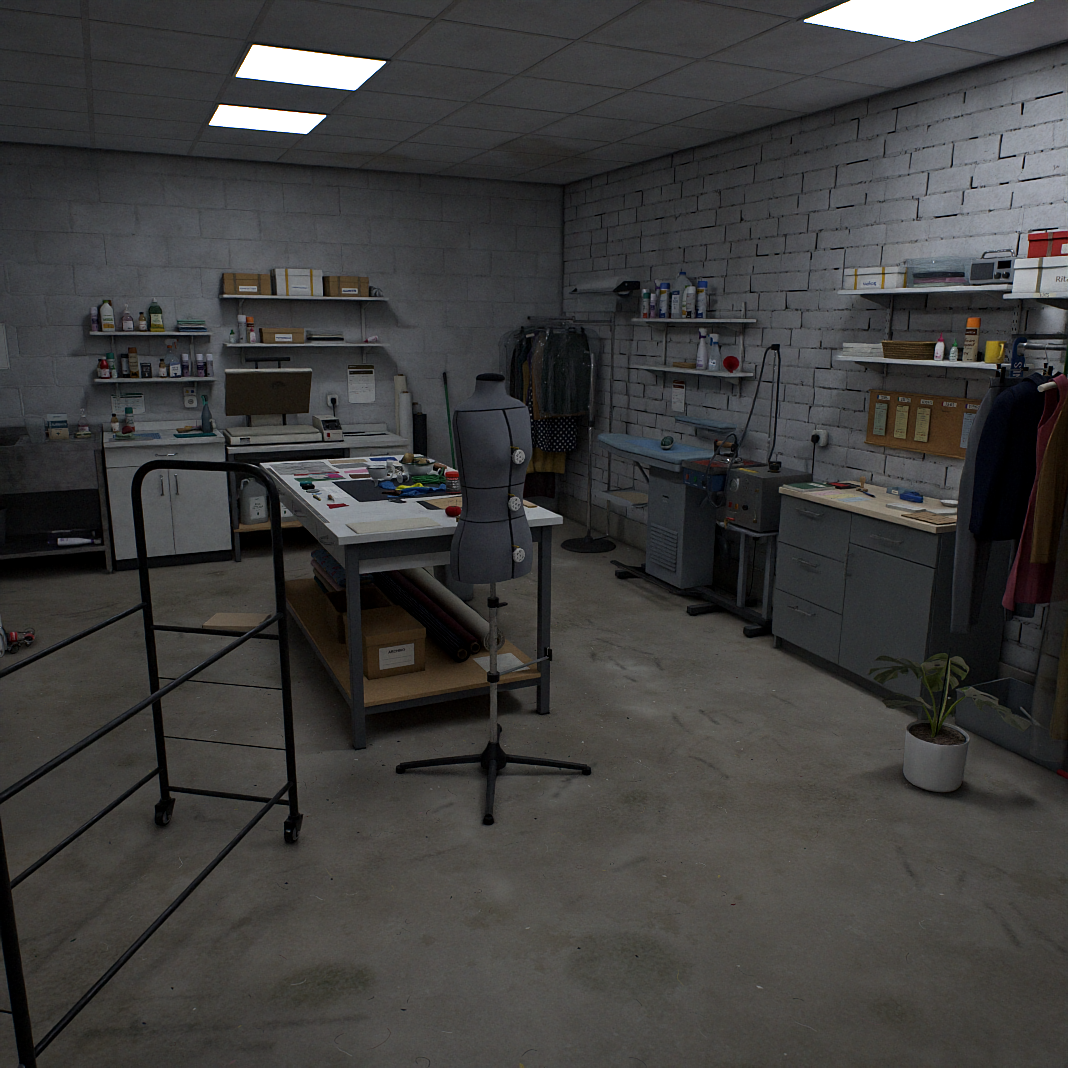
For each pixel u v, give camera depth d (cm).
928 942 256.2
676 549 559.8
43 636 494.5
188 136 565.8
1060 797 335.3
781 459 538.7
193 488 626.6
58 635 496.3
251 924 261.3
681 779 346.1
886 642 410.8
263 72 413.9
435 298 729.3
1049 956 250.9
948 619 392.8
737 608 524.3
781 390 532.7
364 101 470.5
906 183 437.6
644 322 661.0
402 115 502.0
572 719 397.3
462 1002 232.2
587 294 676.1
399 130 542.0
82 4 327.2
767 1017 228.1
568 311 767.6
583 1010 229.8
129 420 643.6
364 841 303.3
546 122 516.6
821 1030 224.0
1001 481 349.0
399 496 418.3
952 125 411.5
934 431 434.1
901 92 435.5
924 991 237.4
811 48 372.6
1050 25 341.4
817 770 354.0
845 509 423.8
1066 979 242.2
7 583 591.7
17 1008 182.4
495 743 345.7
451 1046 218.1
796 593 463.4
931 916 267.4
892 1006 232.1
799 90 440.5
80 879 281.5
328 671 409.1
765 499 481.4
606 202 694.7
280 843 301.7
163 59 396.6
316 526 408.3
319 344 673.2
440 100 466.9
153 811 320.6
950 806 328.4
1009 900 275.2
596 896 275.4
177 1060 213.3
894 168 443.5
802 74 411.7
